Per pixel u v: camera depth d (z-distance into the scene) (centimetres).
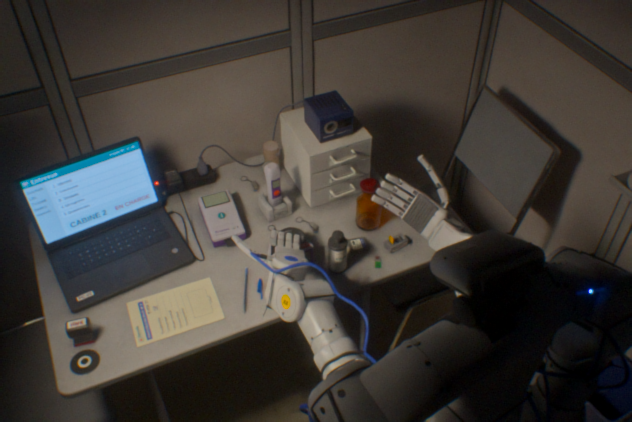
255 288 165.1
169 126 189.0
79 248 173.0
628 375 103.2
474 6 208.4
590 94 184.9
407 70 214.2
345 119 173.0
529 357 95.9
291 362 233.8
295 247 158.4
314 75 199.2
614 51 172.2
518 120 197.1
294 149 183.0
